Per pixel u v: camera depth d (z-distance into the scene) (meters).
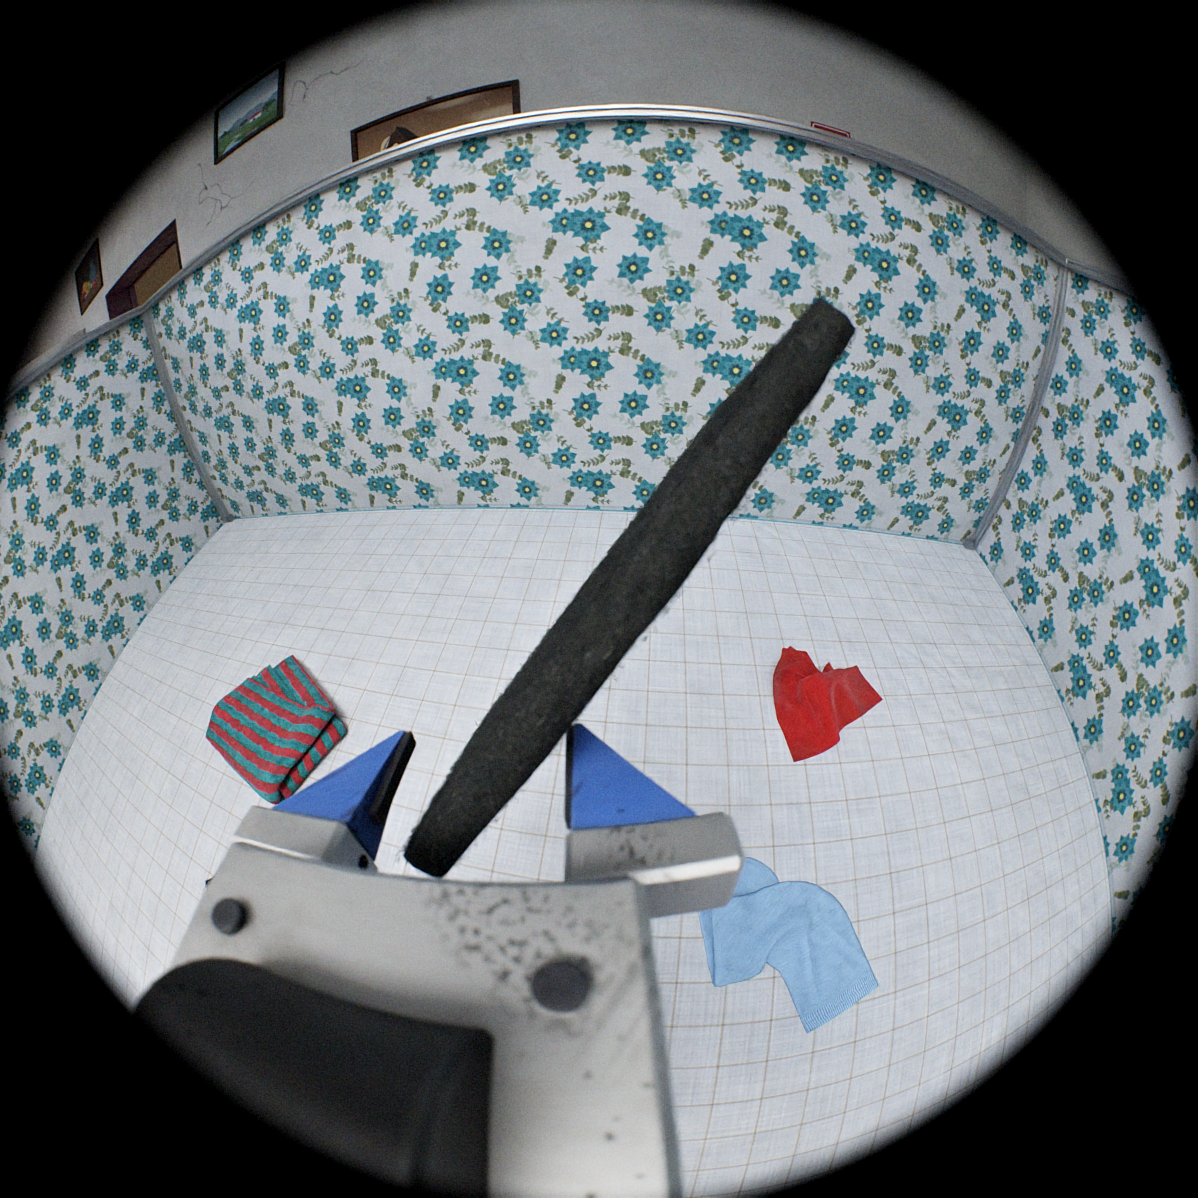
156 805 0.322
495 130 0.301
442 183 0.364
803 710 0.443
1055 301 0.261
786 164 0.301
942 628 0.517
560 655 0.072
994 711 0.401
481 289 0.490
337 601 0.610
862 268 0.384
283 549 0.731
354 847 0.063
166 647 0.537
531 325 0.529
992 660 0.462
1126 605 0.250
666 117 0.274
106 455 0.432
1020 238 0.224
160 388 0.540
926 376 0.469
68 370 0.249
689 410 0.601
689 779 0.402
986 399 0.454
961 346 0.411
